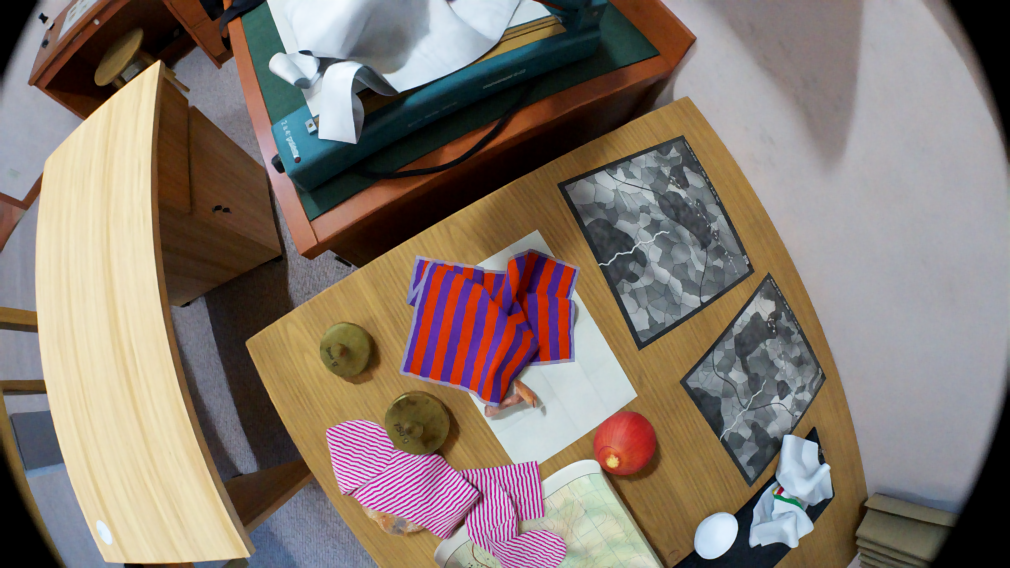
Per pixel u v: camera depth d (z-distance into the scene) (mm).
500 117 433
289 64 327
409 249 413
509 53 381
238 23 448
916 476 263
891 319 299
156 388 462
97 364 451
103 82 889
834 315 404
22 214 1144
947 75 126
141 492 411
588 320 411
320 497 1101
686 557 354
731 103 425
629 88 473
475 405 385
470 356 384
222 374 1157
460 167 430
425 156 418
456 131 424
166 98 644
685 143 467
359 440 364
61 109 1016
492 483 362
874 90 218
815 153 336
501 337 369
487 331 378
